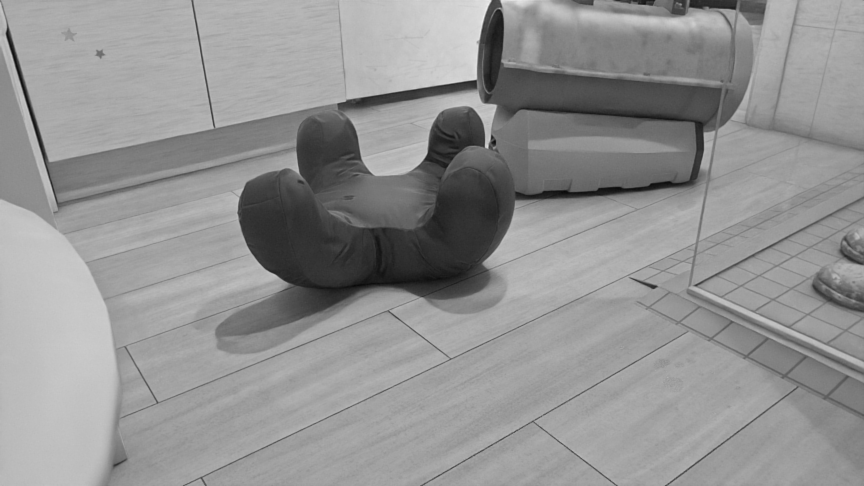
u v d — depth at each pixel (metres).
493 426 0.764
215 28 1.406
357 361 0.880
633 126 1.284
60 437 0.114
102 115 1.337
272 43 1.489
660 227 1.206
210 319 0.982
